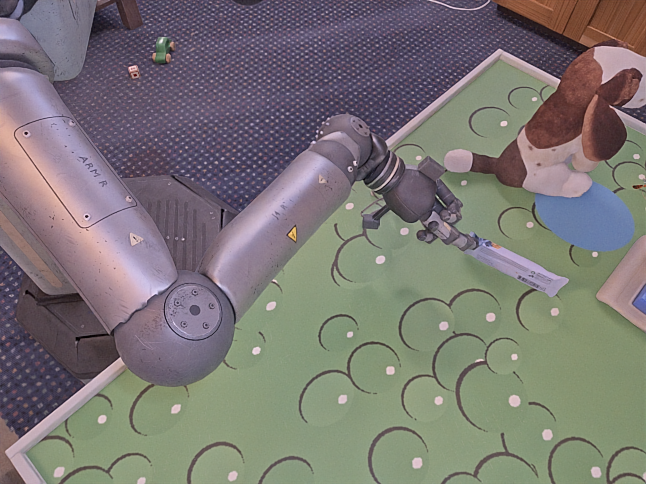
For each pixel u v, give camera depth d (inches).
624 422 28.03
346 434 27.36
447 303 31.85
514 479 26.30
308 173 22.29
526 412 28.22
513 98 42.62
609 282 32.35
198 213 48.92
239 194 63.21
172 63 76.89
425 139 39.74
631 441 27.48
